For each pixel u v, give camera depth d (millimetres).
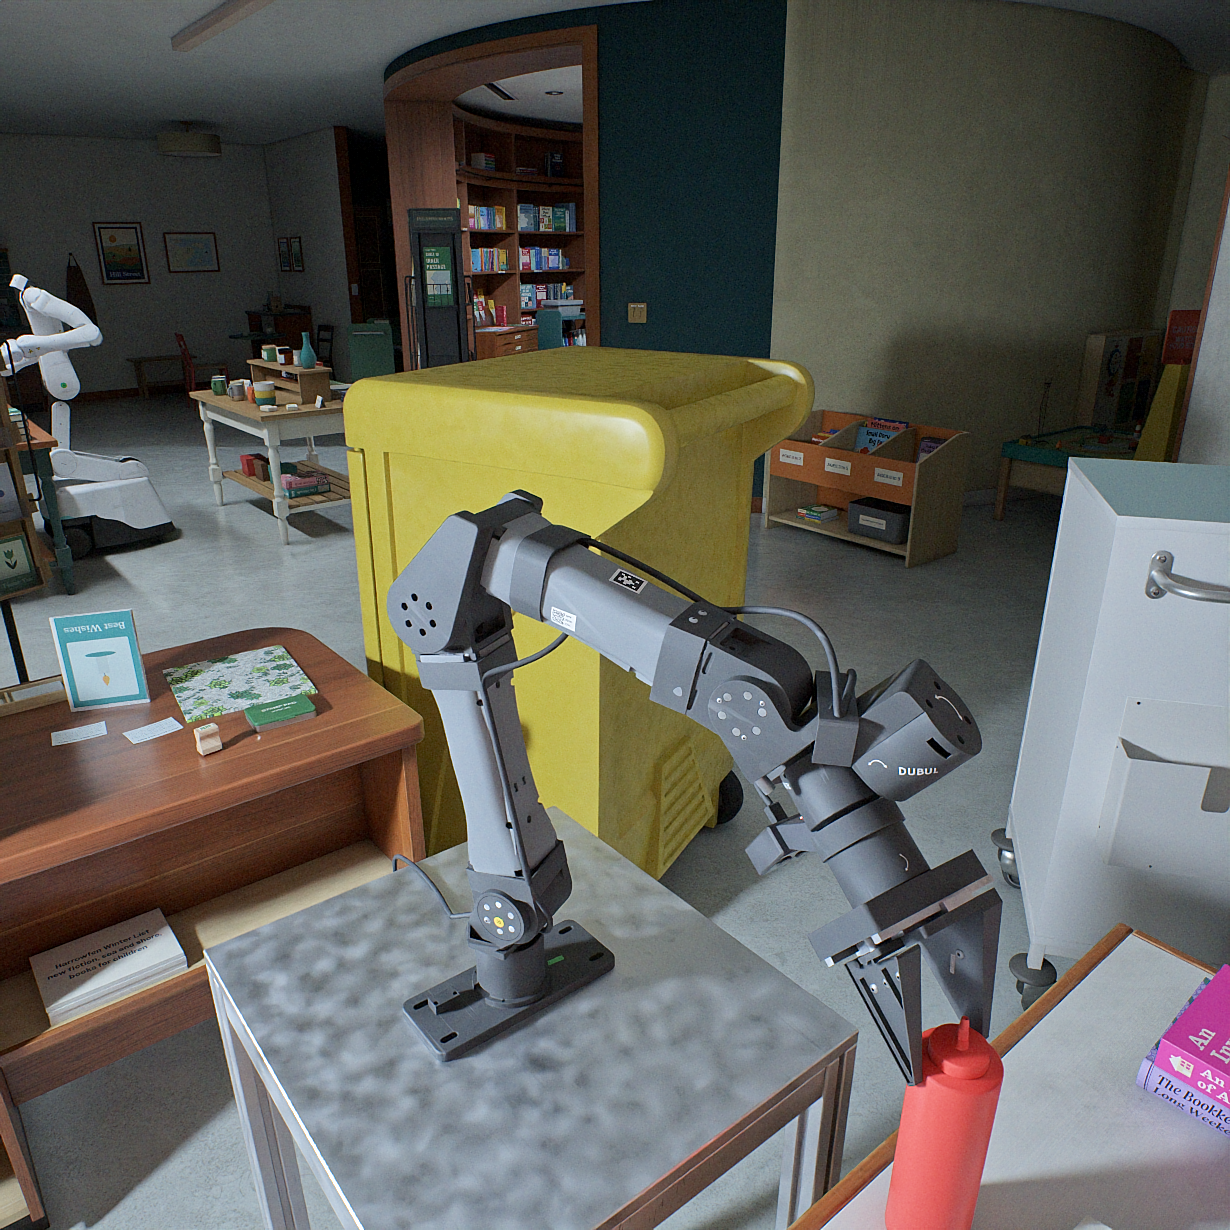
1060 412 6201
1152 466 1941
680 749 2203
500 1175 671
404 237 7445
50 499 4353
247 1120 935
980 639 3971
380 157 12214
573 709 1810
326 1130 706
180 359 11381
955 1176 578
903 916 553
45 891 1525
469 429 1675
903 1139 599
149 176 10613
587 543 691
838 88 5049
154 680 1810
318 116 9105
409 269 7538
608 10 5149
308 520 5805
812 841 613
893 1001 573
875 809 591
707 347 5623
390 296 12841
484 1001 819
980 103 5166
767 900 2370
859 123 5112
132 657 1682
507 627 737
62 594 4548
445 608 677
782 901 2365
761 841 677
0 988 1502
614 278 5654
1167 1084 720
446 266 3904
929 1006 2026
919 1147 584
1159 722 1671
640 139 5321
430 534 1820
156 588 4624
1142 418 6741
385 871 1801
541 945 818
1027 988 1928
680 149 5272
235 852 1725
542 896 769
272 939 908
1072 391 6211
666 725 2147
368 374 8112
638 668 637
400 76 6419
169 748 1558
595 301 5736
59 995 1442
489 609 718
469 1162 681
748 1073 756
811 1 4903
